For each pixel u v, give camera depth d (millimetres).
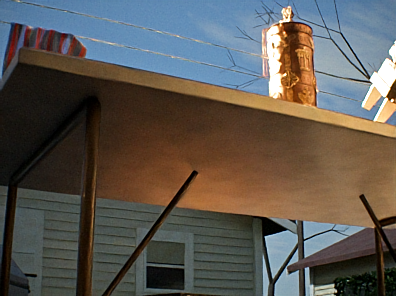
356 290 10029
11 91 1035
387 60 1376
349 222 2114
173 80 1053
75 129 1159
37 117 1155
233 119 1171
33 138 1269
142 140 1285
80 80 999
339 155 1385
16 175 1495
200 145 1316
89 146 1031
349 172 1517
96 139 1039
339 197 1764
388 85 1337
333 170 1499
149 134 1250
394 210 1944
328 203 1834
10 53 2738
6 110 1118
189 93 1062
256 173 1521
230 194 1720
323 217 2026
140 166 1462
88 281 963
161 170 1494
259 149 1343
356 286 9979
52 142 1243
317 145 1317
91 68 987
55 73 971
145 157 1396
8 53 2731
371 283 9703
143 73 1030
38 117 1155
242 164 1449
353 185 1637
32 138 1269
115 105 1103
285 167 1473
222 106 1109
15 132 1233
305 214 1978
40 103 1089
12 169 1487
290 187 1651
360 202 1828
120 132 1238
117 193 1709
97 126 1046
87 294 957
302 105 1174
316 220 2071
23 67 947
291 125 1201
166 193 1708
